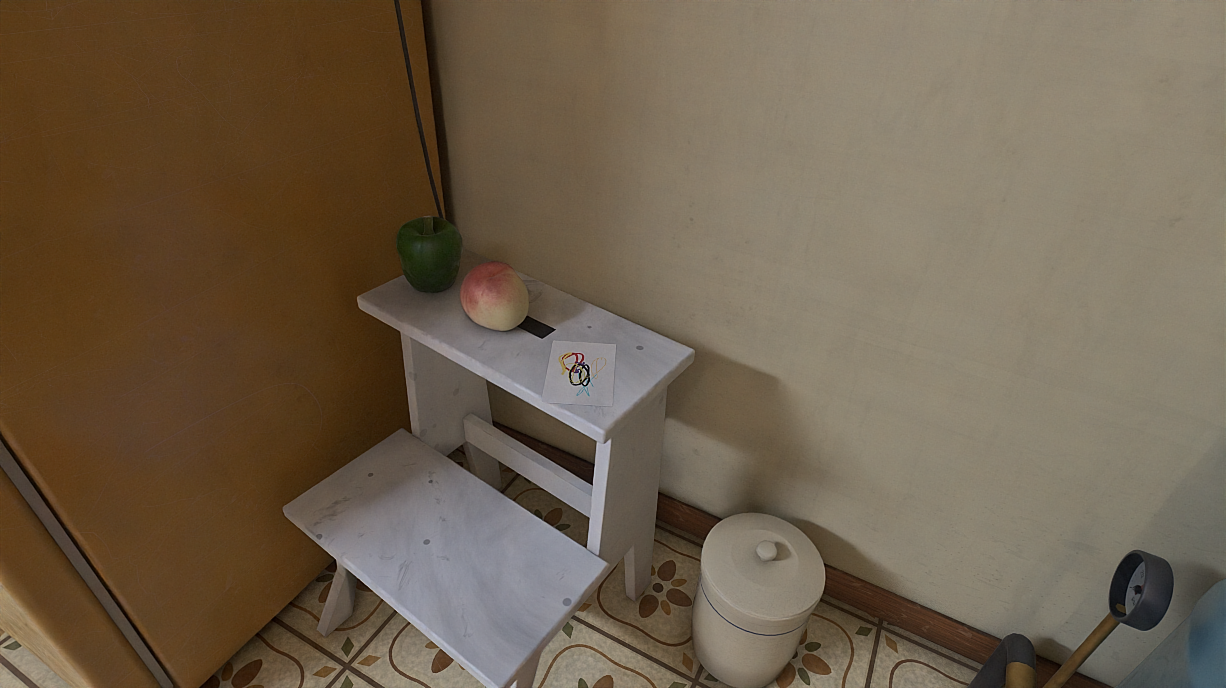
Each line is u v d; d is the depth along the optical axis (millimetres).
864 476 939
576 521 1180
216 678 922
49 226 558
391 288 850
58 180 553
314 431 914
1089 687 931
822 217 774
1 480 587
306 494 882
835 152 730
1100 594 858
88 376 624
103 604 725
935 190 701
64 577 665
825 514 1011
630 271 948
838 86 694
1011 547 885
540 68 848
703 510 1139
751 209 811
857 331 828
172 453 729
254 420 816
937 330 779
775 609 831
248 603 905
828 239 785
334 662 949
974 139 660
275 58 691
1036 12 587
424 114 911
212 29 625
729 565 875
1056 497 817
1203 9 536
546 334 786
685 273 905
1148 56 567
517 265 1048
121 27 559
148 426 694
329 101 767
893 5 634
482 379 1055
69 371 608
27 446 596
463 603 766
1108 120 602
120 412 662
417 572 796
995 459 830
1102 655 905
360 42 779
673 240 887
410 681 934
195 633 839
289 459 889
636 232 909
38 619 658
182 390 716
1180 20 546
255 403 809
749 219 819
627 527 883
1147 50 565
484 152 962
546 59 838
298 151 751
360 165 838
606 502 785
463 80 914
